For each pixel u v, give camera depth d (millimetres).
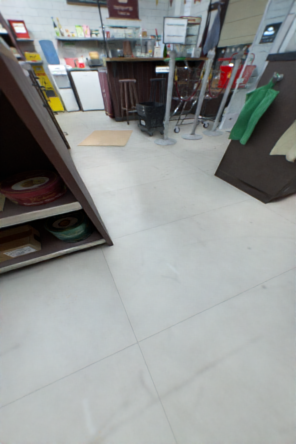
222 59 2032
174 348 567
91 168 1631
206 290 714
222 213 1091
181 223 1027
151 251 872
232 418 452
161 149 1987
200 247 886
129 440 428
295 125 756
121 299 692
